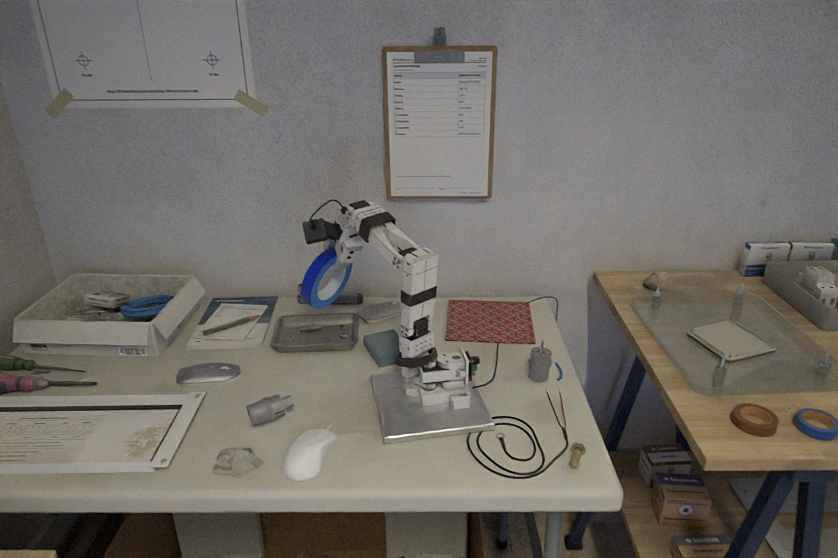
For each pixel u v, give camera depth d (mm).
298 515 1628
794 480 885
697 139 1322
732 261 1440
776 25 1227
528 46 1245
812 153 1333
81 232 1414
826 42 1240
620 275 1383
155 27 1229
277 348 1197
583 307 1491
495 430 994
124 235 1417
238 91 1280
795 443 872
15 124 1313
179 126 1313
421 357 1008
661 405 1610
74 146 1332
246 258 1440
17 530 1321
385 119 1292
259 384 1114
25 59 1258
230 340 1236
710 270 1449
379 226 1015
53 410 1043
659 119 1304
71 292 1354
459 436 981
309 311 1365
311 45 1245
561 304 1488
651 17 1221
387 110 1284
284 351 1202
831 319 1142
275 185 1367
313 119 1306
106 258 1441
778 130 1313
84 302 1308
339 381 1121
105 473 911
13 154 1313
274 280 1464
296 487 883
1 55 1255
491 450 951
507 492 875
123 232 1414
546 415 1028
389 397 1051
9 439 978
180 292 1289
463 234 1414
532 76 1269
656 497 1346
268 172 1354
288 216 1397
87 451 952
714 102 1289
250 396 1081
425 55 1229
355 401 1066
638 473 1467
